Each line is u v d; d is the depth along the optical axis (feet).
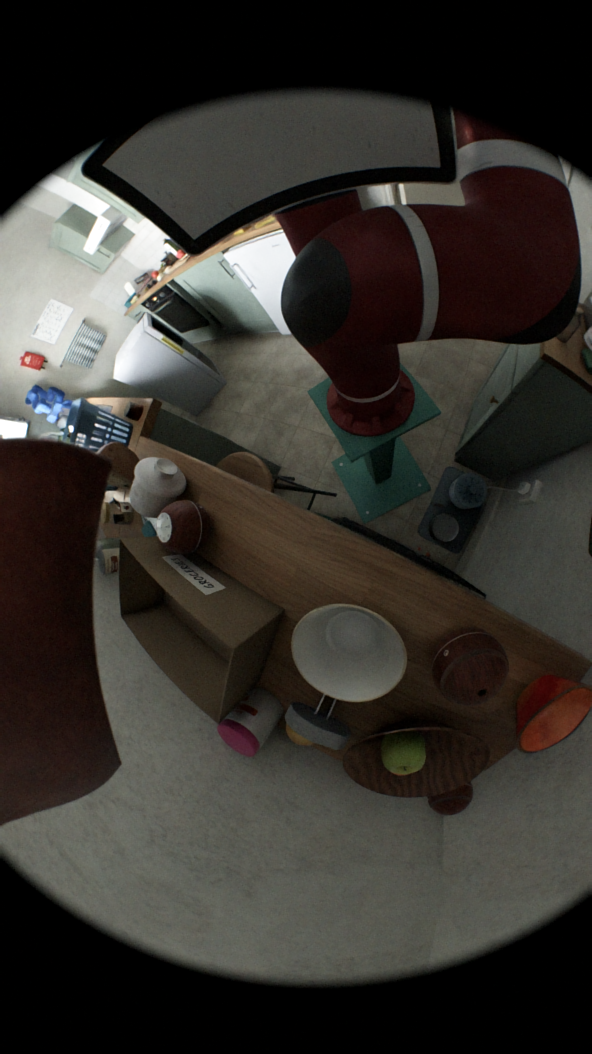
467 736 0.587
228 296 2.825
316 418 4.003
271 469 4.072
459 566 3.144
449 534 3.249
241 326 3.998
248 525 1.117
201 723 0.952
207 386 4.514
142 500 1.043
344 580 0.948
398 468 3.492
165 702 0.949
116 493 1.828
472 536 3.119
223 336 4.858
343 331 0.423
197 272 1.965
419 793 0.622
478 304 0.228
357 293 0.285
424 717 0.827
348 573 0.939
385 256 0.189
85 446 1.221
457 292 0.219
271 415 4.367
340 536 0.943
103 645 0.998
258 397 4.474
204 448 2.449
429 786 0.630
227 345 4.836
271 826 0.473
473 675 0.504
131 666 1.022
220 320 3.789
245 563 1.140
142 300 2.529
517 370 1.034
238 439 4.722
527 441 1.542
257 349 4.445
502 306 0.204
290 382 4.159
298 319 0.418
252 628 0.816
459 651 0.586
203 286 2.438
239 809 0.522
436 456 3.276
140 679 0.983
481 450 2.340
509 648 0.681
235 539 1.156
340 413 1.379
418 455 3.388
